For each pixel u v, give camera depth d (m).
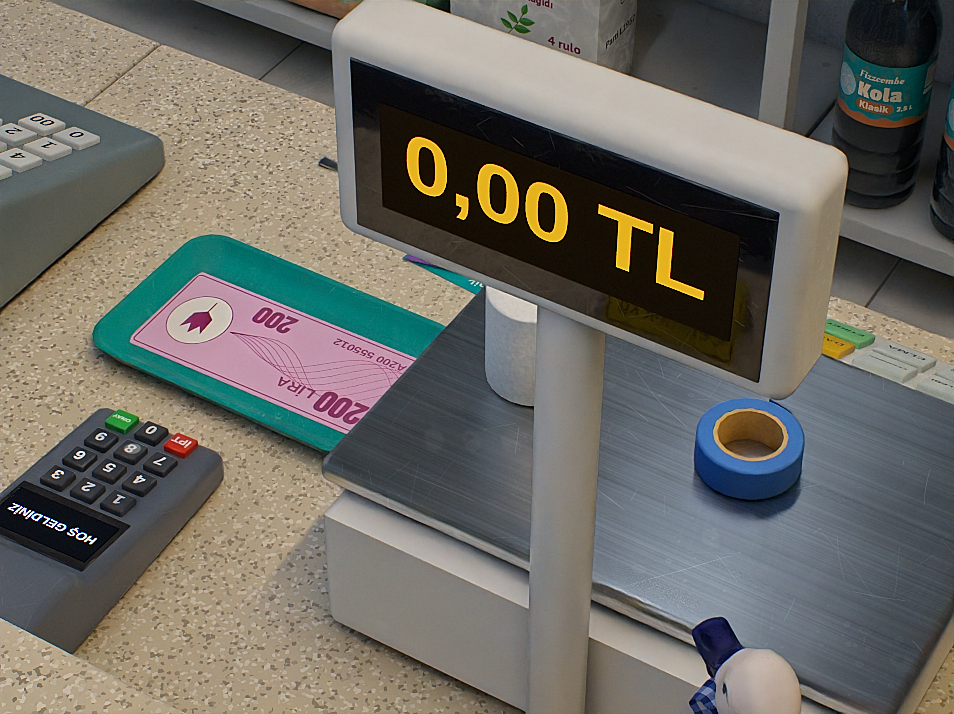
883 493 1.046
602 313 0.824
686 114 0.773
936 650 0.986
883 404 1.091
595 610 1.014
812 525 1.031
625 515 1.035
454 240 0.844
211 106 1.447
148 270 1.324
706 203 0.763
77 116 1.377
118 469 1.154
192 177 1.391
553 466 0.902
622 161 0.773
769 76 2.535
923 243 2.568
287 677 1.096
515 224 0.820
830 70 2.822
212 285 1.308
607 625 1.007
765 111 2.569
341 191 0.865
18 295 1.307
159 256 1.334
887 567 1.012
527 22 2.712
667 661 0.992
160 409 1.236
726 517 1.034
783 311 0.776
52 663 0.922
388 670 1.099
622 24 2.712
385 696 1.087
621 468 1.058
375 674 1.098
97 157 1.325
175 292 1.302
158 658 1.104
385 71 0.809
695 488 1.048
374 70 0.811
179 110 1.443
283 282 1.306
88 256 1.334
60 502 1.134
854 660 0.971
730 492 1.041
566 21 2.677
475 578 1.028
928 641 0.980
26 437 1.219
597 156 0.778
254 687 1.091
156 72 1.475
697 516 1.035
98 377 1.255
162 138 1.421
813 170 0.750
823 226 0.758
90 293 1.309
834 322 1.211
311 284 1.299
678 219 0.774
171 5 3.136
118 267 1.326
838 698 0.959
